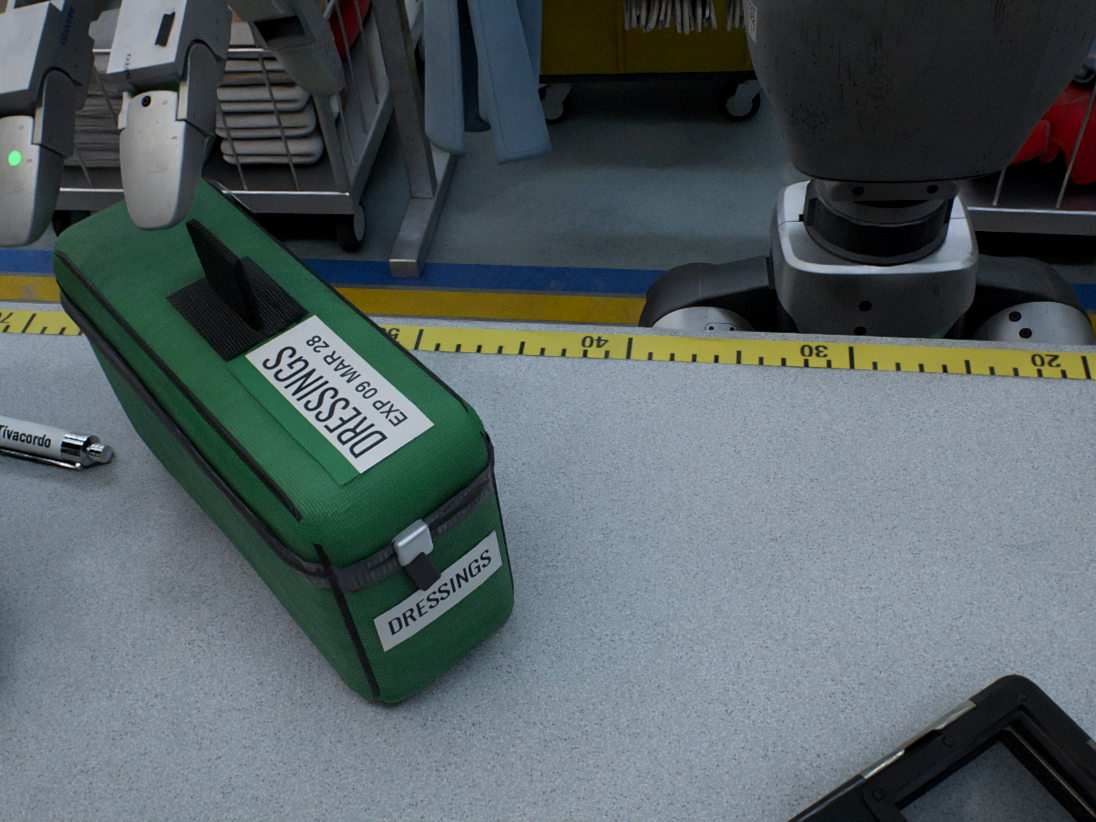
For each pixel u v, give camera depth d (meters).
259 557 0.397
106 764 0.405
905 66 0.614
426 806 0.386
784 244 0.769
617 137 2.184
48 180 0.371
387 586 0.351
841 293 0.753
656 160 2.126
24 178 0.367
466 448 0.346
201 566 0.460
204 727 0.412
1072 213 1.691
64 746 0.411
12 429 0.501
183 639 0.437
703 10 1.759
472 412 0.354
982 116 0.640
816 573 0.437
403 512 0.337
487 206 2.069
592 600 0.436
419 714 0.409
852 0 0.588
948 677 0.404
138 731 0.412
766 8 0.613
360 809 0.387
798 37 0.615
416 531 0.341
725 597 0.433
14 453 0.504
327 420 0.347
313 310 0.380
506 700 0.410
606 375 0.515
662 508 0.463
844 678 0.406
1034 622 0.416
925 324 0.764
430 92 1.711
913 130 0.648
